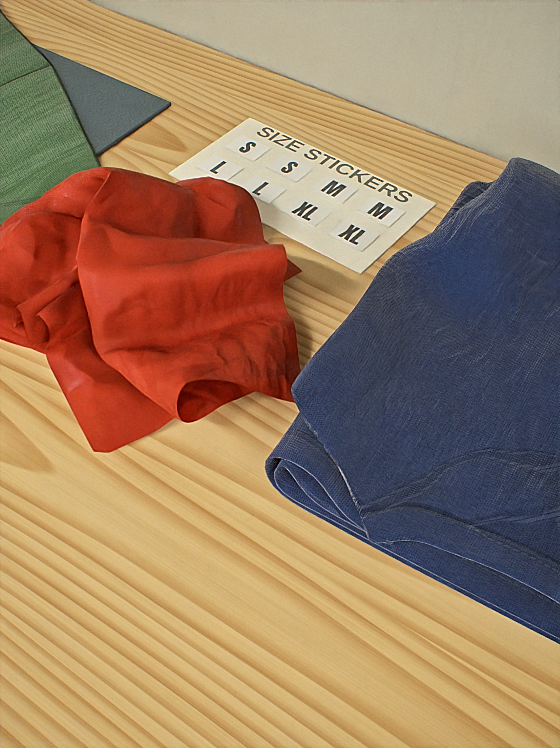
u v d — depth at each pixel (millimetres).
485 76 656
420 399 501
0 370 539
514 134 673
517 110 658
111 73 765
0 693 409
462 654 423
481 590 438
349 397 484
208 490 483
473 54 651
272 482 475
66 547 459
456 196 655
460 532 457
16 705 405
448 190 660
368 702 407
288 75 769
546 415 500
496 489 472
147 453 499
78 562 454
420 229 630
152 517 472
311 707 406
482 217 551
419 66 684
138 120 711
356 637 428
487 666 419
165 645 425
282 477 473
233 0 753
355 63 719
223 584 446
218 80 759
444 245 549
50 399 524
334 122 718
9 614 434
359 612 437
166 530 466
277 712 404
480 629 431
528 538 455
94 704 406
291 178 665
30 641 425
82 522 469
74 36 806
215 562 454
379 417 489
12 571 450
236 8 756
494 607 436
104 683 412
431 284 548
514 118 664
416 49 677
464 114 688
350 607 438
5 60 761
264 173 670
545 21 603
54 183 647
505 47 632
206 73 766
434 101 697
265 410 520
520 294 549
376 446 479
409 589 445
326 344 493
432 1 643
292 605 439
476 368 520
